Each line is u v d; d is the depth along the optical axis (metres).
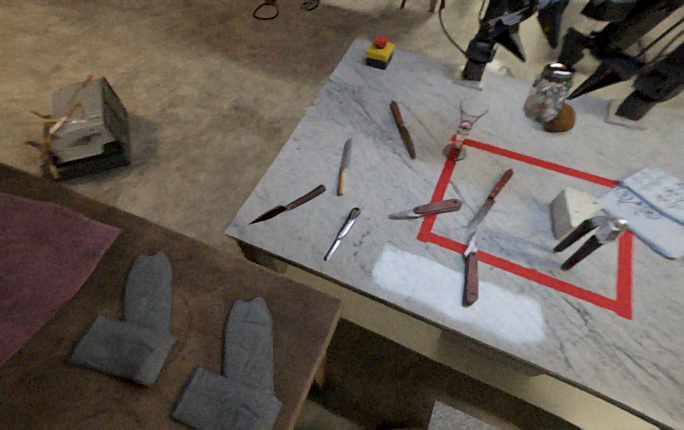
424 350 1.248
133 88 2.303
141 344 0.647
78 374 0.644
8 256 0.759
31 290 0.720
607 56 0.673
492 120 1.052
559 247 0.814
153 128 2.125
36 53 2.455
